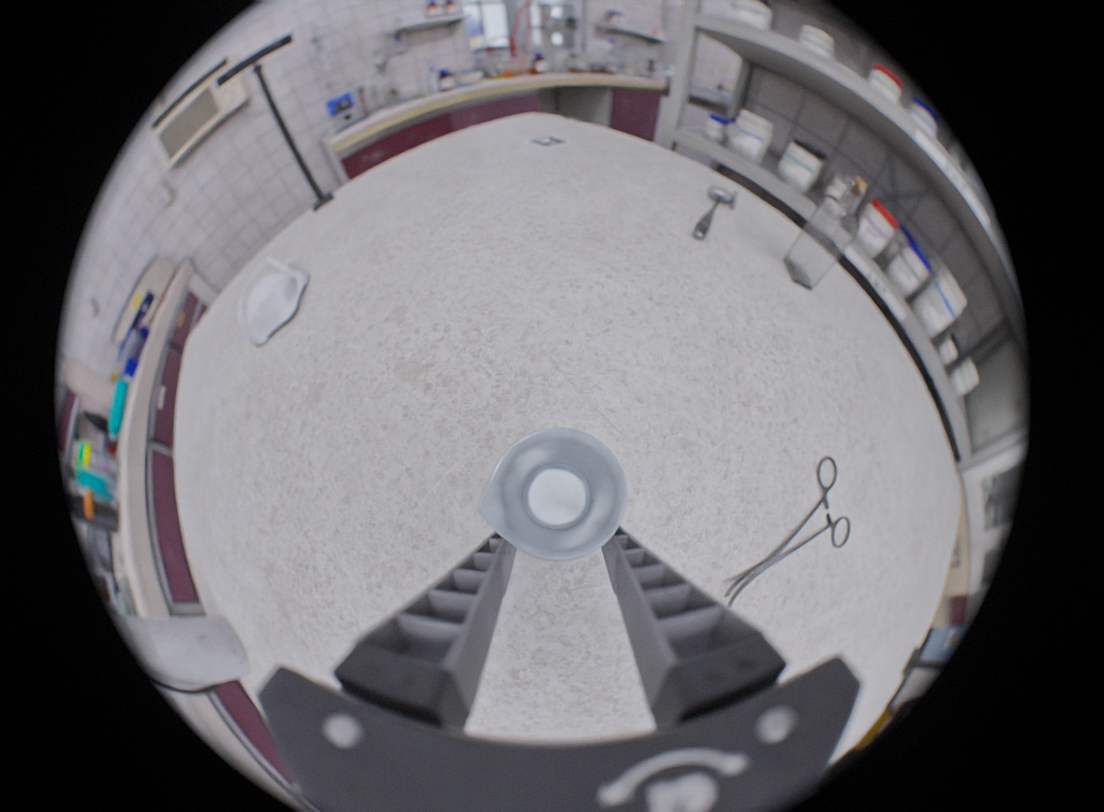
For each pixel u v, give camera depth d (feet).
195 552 0.438
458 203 1.085
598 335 0.756
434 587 0.230
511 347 0.751
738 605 0.451
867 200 0.918
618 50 3.297
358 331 0.810
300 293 0.910
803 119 0.902
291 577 0.491
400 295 0.858
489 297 0.826
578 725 0.344
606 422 0.661
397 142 2.812
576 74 3.150
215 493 0.573
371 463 0.637
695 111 2.174
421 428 0.671
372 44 1.502
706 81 4.144
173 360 1.475
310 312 0.877
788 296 0.822
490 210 1.036
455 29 1.949
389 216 1.105
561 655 0.446
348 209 1.232
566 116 4.059
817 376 0.680
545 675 0.423
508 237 0.945
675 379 0.697
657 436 0.641
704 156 2.760
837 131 0.687
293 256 1.102
